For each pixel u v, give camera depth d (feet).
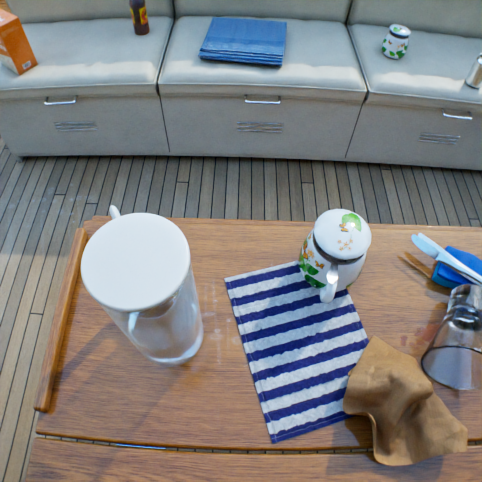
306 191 5.315
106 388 1.692
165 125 4.948
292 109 4.673
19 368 3.933
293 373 1.741
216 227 2.178
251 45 4.381
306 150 5.279
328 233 1.710
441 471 1.499
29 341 4.106
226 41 4.425
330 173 5.501
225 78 4.290
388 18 4.941
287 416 1.636
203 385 1.715
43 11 4.917
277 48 4.343
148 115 4.802
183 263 1.168
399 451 1.531
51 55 4.556
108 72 4.325
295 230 2.175
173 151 5.363
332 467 1.521
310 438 1.589
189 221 2.307
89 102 4.607
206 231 2.163
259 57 4.298
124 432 1.589
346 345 1.813
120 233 1.219
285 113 4.732
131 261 1.166
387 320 1.889
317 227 1.739
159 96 4.540
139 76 4.284
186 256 1.181
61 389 1.679
